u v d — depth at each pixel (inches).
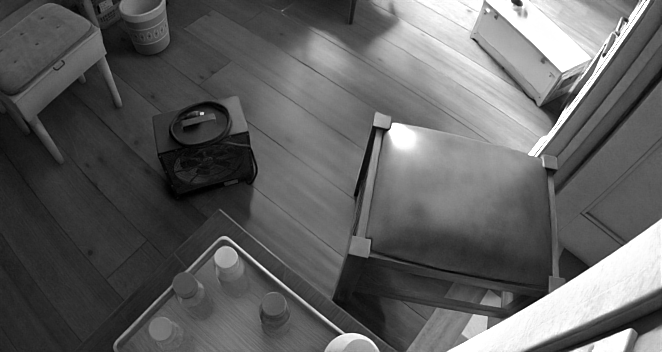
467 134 72.52
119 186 62.15
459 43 84.82
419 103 75.15
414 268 42.88
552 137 53.95
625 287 10.33
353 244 42.59
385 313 55.88
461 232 42.43
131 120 68.55
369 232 43.56
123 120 68.44
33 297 52.03
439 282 58.62
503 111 76.16
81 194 60.86
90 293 53.46
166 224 59.77
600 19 97.45
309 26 83.38
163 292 24.75
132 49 77.11
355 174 66.56
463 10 91.09
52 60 51.55
